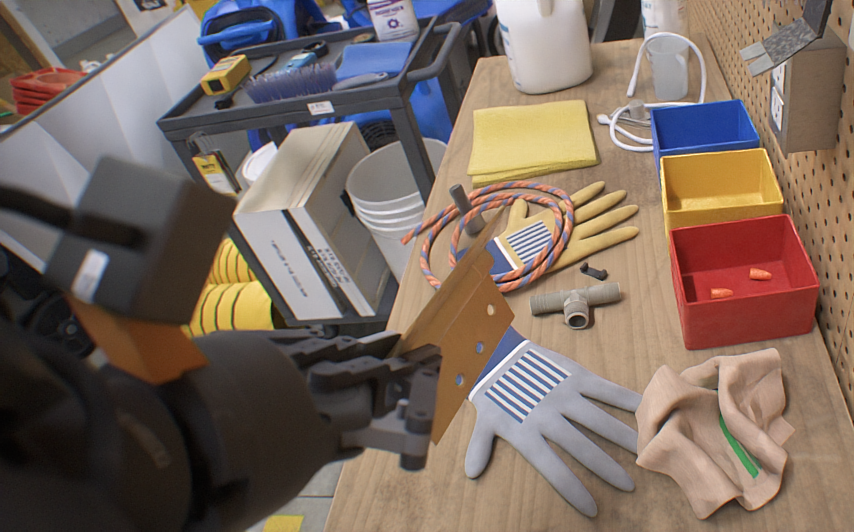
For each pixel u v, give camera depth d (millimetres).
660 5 1030
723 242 648
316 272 1521
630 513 466
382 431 229
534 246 730
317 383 234
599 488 488
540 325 646
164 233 149
